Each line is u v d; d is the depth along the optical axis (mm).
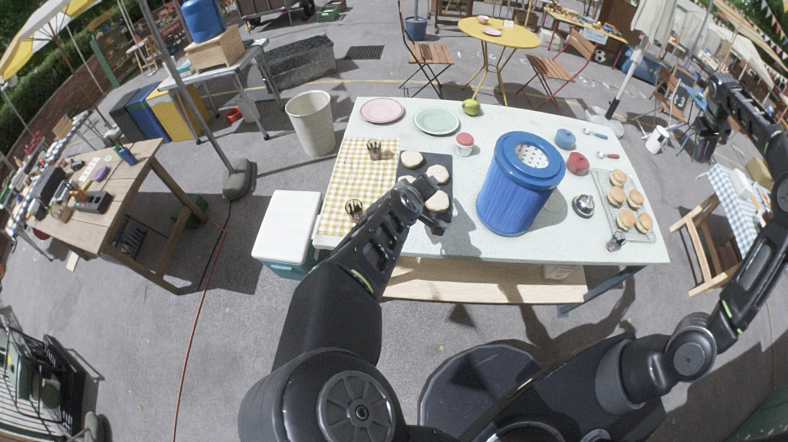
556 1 2663
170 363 1169
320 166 1916
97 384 987
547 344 1211
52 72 2384
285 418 107
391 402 148
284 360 166
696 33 4900
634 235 691
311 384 127
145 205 1825
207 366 1184
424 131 950
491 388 922
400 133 947
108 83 4147
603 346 427
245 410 134
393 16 3773
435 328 1305
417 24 2870
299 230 1267
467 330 1290
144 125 2041
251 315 1354
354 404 130
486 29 1639
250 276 1479
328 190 819
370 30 3396
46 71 2234
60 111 2861
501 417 384
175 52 4229
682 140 2167
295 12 4418
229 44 1439
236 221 1691
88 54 3329
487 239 713
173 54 4190
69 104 3082
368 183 827
